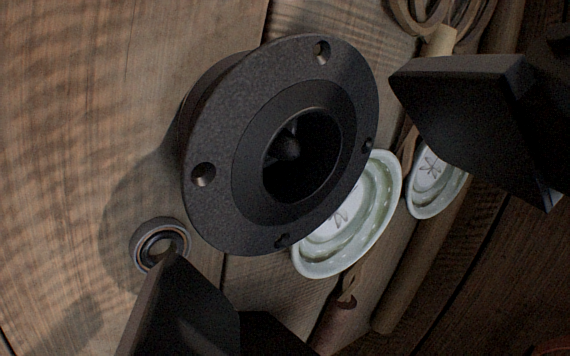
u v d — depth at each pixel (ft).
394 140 0.838
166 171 0.500
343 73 0.423
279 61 0.360
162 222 0.520
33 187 0.378
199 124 0.344
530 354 0.873
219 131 0.360
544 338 0.932
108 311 0.556
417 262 1.210
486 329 1.146
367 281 1.193
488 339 1.138
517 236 1.027
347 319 1.032
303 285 0.920
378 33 0.618
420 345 1.541
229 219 0.432
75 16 0.312
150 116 0.442
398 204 1.030
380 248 1.111
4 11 0.250
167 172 0.502
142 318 0.168
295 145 0.456
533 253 0.978
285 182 0.512
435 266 1.327
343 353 1.829
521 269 1.020
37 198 0.388
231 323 0.240
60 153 0.384
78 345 0.545
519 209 1.012
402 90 0.212
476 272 1.176
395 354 1.537
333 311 1.020
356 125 0.488
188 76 0.446
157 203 0.518
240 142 0.381
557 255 0.898
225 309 0.248
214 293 0.252
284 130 0.469
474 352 1.191
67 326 0.511
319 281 0.964
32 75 0.314
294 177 0.517
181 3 0.383
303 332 1.093
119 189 0.465
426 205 1.007
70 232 0.443
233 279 0.725
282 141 0.457
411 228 1.204
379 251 1.119
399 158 0.817
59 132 0.370
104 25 0.340
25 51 0.293
